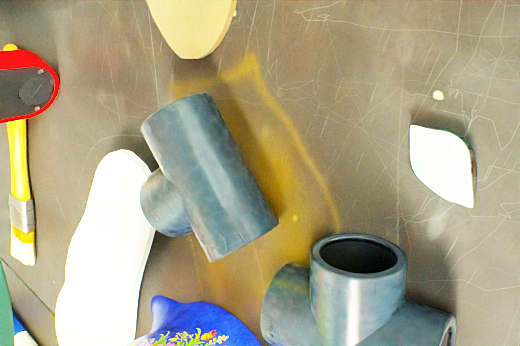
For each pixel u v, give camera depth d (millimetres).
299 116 225
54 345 474
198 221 227
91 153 343
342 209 224
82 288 382
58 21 325
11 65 306
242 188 226
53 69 344
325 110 216
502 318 192
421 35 182
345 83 206
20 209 410
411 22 183
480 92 175
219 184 223
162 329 305
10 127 383
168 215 242
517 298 186
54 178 386
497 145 176
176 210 237
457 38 175
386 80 195
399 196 205
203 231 226
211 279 298
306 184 233
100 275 358
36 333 494
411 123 193
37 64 320
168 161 229
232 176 226
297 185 237
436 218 198
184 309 309
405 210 205
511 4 162
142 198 252
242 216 222
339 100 210
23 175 401
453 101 181
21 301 496
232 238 220
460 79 178
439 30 178
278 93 229
